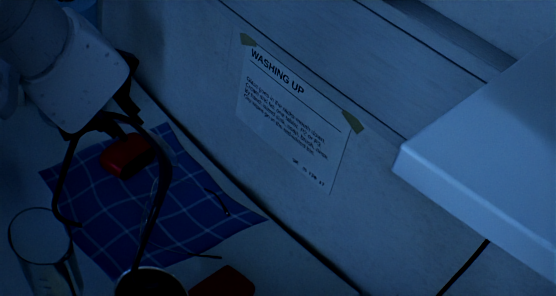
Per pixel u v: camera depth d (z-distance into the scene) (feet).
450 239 2.167
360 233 2.490
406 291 2.417
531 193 0.924
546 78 1.308
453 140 1.000
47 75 1.313
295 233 2.811
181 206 2.639
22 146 2.519
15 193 2.240
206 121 3.042
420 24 1.812
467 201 0.895
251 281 2.389
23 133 2.599
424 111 1.891
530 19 1.733
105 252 2.204
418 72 1.865
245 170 2.927
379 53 1.945
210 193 2.785
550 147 1.062
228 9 2.402
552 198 0.925
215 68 2.840
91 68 1.492
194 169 2.894
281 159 2.694
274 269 2.497
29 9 1.187
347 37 2.015
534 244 0.834
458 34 1.822
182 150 2.985
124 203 2.509
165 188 1.607
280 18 2.206
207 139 3.091
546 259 0.827
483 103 1.135
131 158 2.640
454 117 1.064
